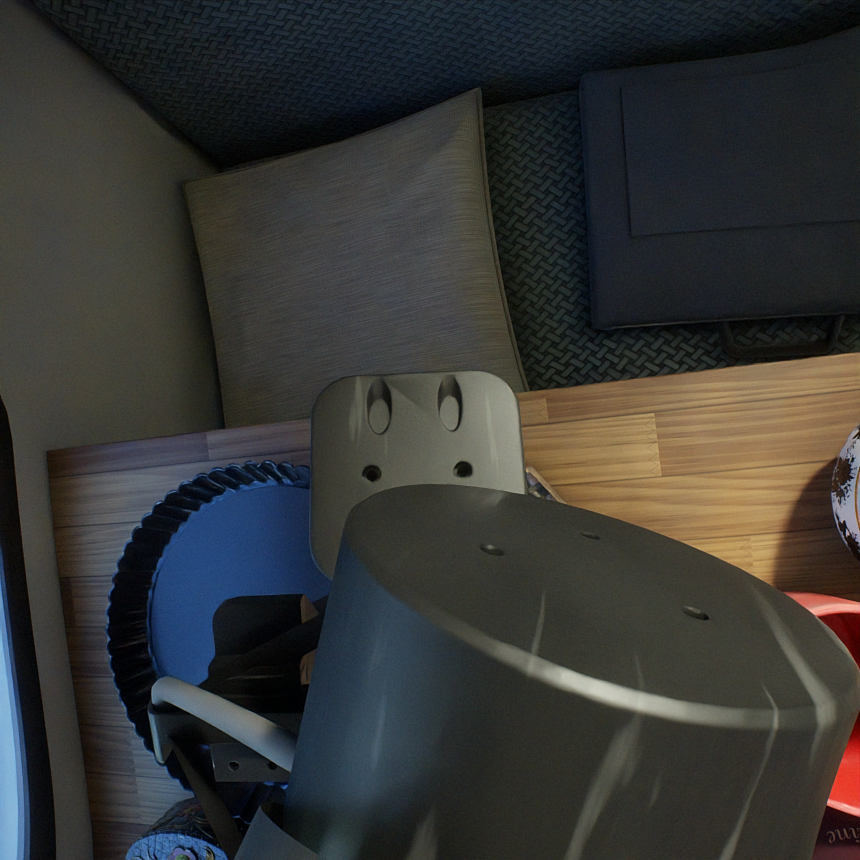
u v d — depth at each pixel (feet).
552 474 1.447
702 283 2.062
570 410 1.437
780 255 2.008
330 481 0.443
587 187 2.165
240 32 1.978
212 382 2.722
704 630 0.212
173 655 1.679
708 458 1.368
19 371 1.739
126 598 1.650
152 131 2.474
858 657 1.253
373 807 0.194
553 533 0.288
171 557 1.679
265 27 1.972
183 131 2.546
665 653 0.187
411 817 0.184
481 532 0.264
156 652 1.692
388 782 0.190
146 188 2.407
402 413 0.455
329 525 0.434
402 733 0.187
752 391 1.346
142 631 1.687
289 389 2.328
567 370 2.317
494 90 2.414
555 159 2.322
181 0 1.802
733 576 0.286
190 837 1.471
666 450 1.388
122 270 2.225
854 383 1.296
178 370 2.492
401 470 0.443
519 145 2.356
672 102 2.059
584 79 2.141
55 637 1.752
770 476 1.337
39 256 1.848
